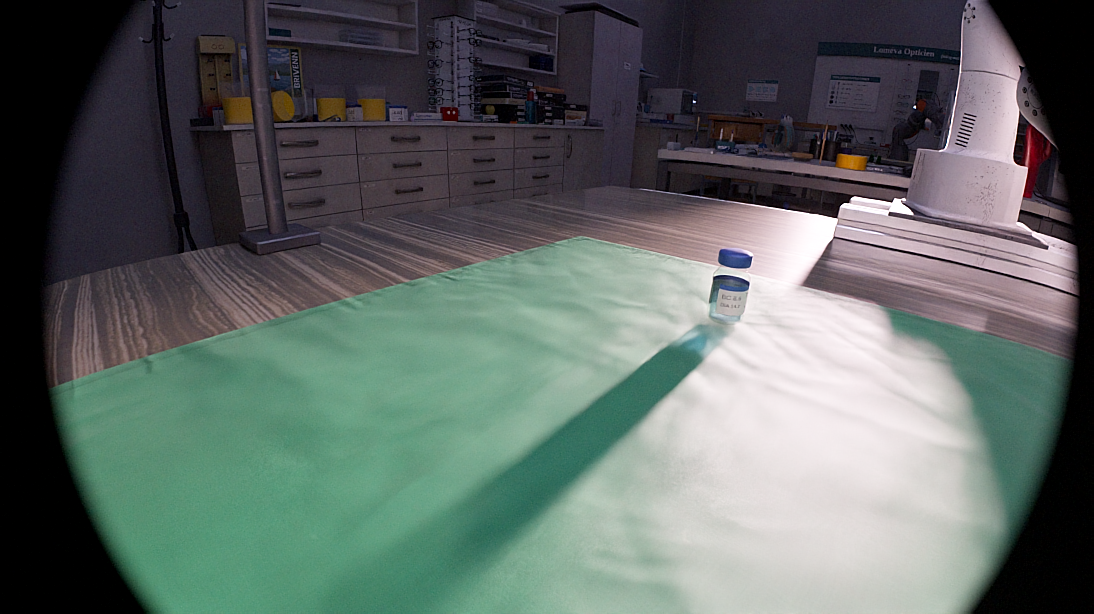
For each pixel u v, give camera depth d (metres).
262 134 0.379
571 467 0.161
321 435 0.169
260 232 0.418
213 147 1.973
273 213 0.406
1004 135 0.432
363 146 2.287
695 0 6.088
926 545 0.126
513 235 0.488
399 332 0.256
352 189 2.301
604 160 4.483
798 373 0.229
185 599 0.100
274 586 0.109
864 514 0.140
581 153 3.828
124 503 0.125
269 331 0.249
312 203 2.116
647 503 0.146
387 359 0.227
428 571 0.119
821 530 0.135
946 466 0.160
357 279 0.338
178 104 2.000
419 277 0.348
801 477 0.158
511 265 0.383
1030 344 0.269
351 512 0.136
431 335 0.254
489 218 0.567
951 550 0.122
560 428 0.181
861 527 0.135
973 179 0.448
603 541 0.131
